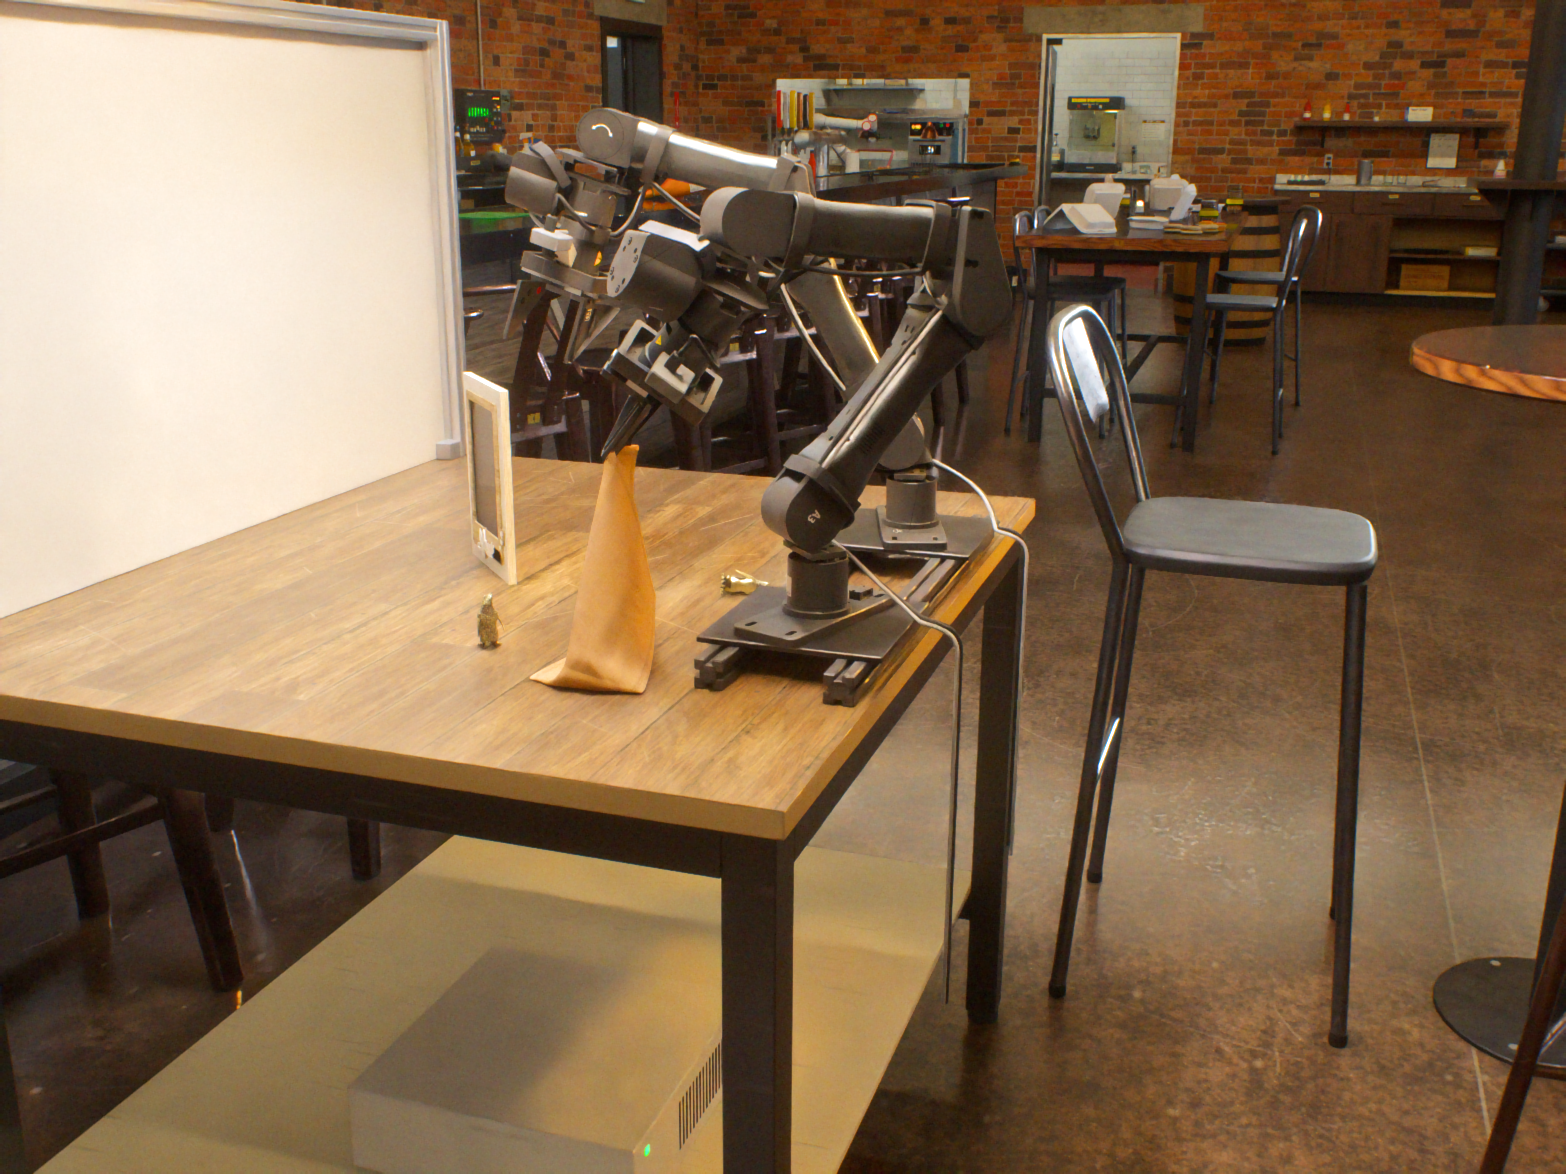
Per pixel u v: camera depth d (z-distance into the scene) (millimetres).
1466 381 2066
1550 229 12318
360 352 2241
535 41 11089
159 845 3005
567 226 1813
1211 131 12892
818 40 13681
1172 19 12745
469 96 10146
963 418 7468
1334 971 2350
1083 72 16041
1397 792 3286
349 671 1508
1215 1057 2343
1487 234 12448
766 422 4861
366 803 1351
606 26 12145
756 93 13978
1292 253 6406
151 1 1748
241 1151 1743
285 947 2637
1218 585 4766
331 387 2182
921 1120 2190
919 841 3045
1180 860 2973
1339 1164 2103
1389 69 12362
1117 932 2706
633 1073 1718
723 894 1258
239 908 2767
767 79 13913
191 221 1879
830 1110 1823
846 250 1441
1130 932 2706
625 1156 1591
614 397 3991
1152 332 10664
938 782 3319
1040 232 6707
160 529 1881
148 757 1418
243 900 2795
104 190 1740
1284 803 3228
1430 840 3065
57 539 1725
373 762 1324
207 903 2452
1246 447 6835
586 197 1801
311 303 2120
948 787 3295
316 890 2834
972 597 1903
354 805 1356
